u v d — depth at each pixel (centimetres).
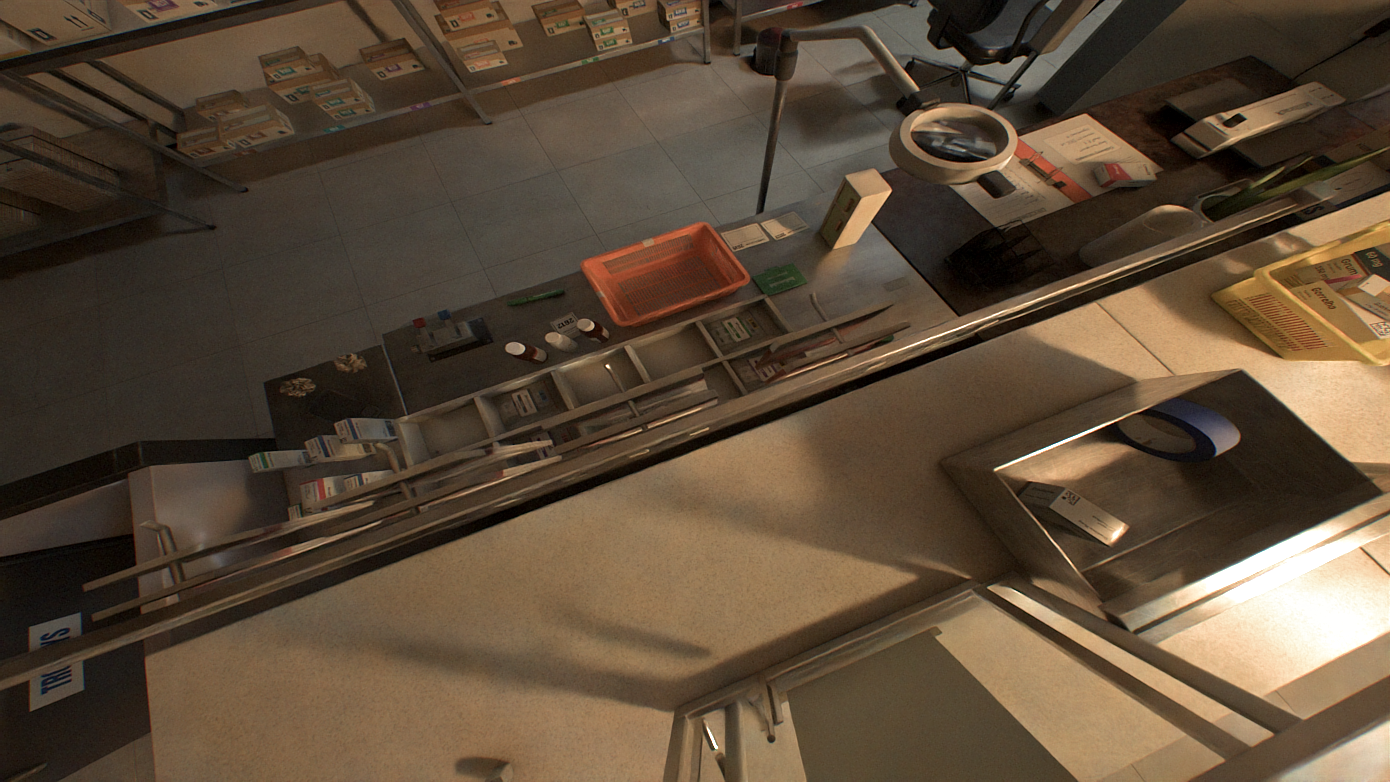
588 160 206.2
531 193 199.7
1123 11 161.4
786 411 159.2
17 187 160.8
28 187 162.0
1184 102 108.3
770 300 81.4
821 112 213.7
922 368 63.0
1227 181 103.3
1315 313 55.3
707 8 198.4
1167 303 65.7
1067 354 63.2
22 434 163.5
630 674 50.3
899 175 106.6
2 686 25.9
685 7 197.0
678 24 203.3
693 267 90.5
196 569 61.8
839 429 60.0
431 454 77.0
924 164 50.4
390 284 183.7
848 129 209.1
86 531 88.5
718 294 83.3
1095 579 49.7
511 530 56.3
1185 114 107.0
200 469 69.3
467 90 195.7
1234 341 63.2
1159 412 49.6
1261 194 80.0
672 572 54.1
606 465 76.1
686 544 55.2
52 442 162.1
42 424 164.8
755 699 39.7
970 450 56.8
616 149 208.3
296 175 207.5
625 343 78.8
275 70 181.3
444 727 48.9
